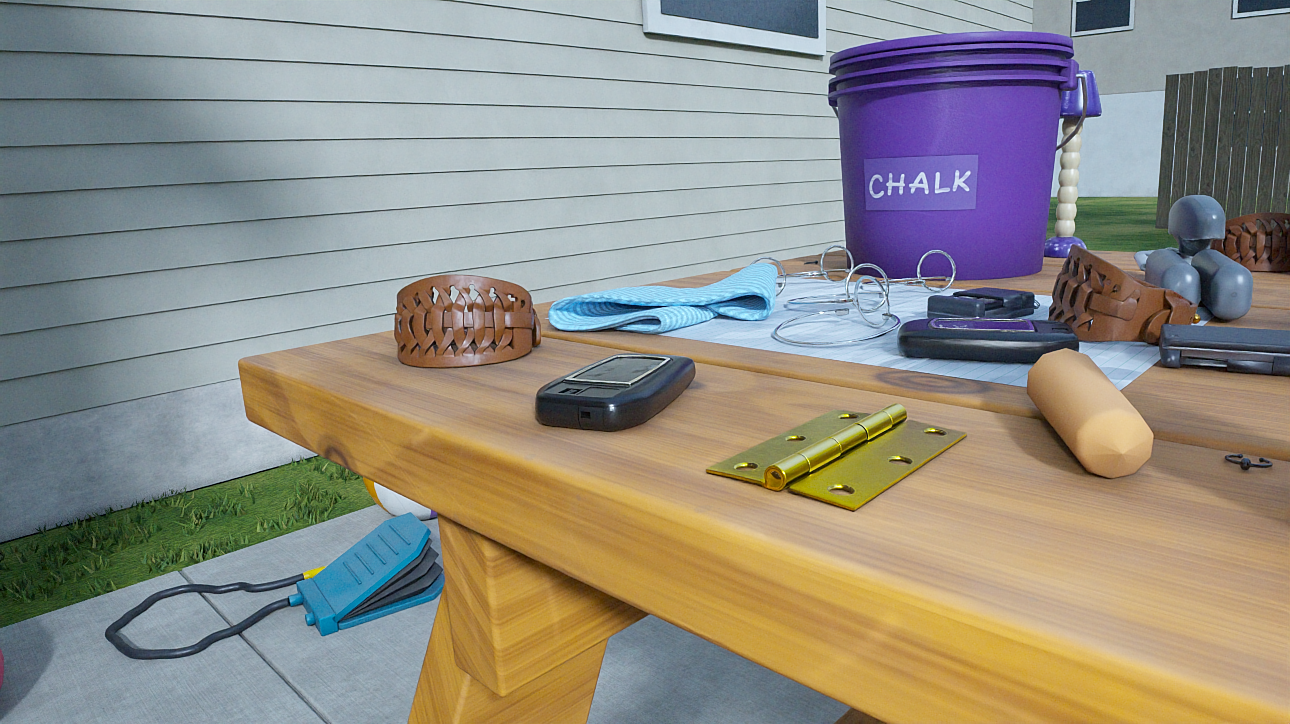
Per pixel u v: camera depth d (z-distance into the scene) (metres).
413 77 2.676
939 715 0.173
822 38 4.246
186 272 2.259
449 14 2.737
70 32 1.978
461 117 2.824
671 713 1.274
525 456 0.269
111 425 2.168
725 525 0.210
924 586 0.173
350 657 1.463
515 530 0.278
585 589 0.367
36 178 1.970
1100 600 0.163
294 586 1.738
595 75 3.224
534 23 2.989
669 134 3.565
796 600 0.195
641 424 0.297
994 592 0.169
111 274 2.119
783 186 4.221
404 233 2.726
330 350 0.461
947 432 0.266
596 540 0.247
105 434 2.159
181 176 2.212
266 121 2.358
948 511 0.210
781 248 4.267
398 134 2.661
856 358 0.381
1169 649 0.145
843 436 0.251
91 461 2.142
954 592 0.170
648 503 0.228
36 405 2.033
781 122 4.138
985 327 0.369
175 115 2.183
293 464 2.531
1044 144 0.606
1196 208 0.517
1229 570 0.171
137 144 2.128
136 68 2.099
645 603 0.236
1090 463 0.222
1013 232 0.612
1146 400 0.295
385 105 2.621
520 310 0.415
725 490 0.231
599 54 3.231
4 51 1.888
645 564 0.233
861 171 0.647
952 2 5.324
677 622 0.228
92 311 2.099
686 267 3.764
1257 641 0.145
